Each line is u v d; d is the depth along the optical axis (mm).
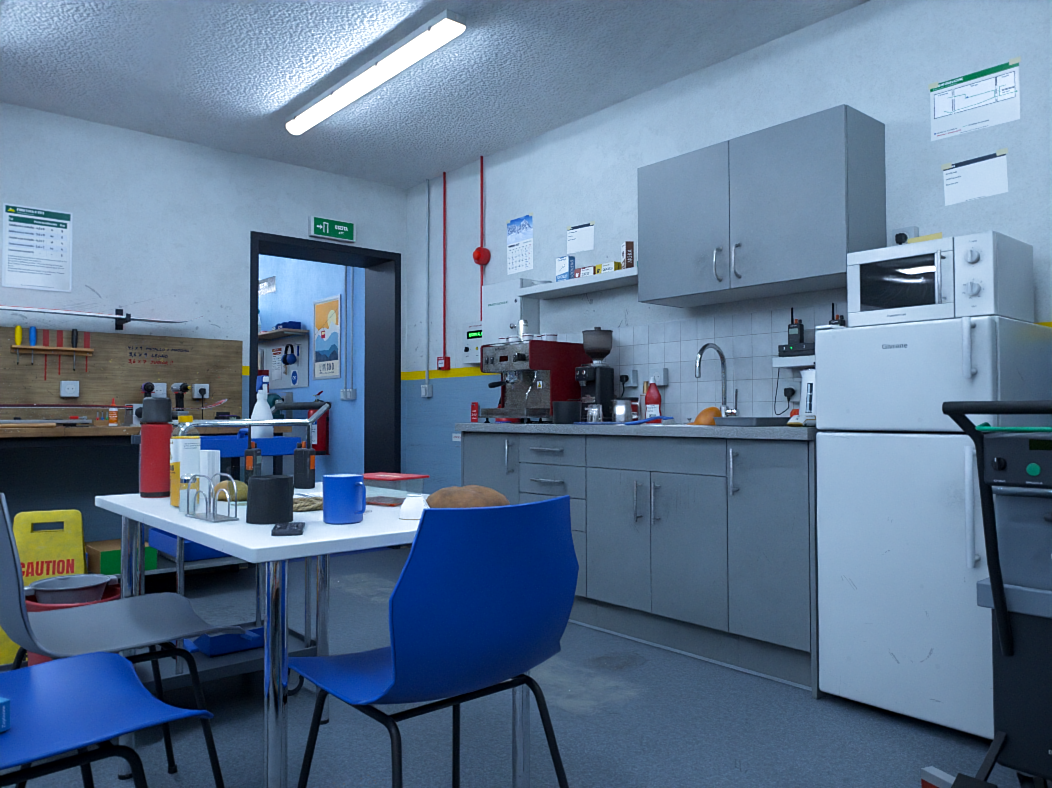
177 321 4528
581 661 3057
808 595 2672
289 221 5161
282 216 5131
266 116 4348
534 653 1480
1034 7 2704
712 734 2359
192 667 1787
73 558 2835
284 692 1371
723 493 2938
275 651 1363
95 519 4382
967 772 2106
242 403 4932
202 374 4760
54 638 1803
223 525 1558
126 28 3354
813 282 3085
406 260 5738
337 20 3290
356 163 5166
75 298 4343
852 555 2529
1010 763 1826
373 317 5883
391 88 3978
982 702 2233
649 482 3210
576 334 4370
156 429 2072
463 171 5221
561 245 4488
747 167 3186
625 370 4033
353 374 6315
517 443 3848
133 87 3959
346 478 1567
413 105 4198
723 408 3529
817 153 2955
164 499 2038
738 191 3217
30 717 1334
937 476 2336
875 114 3119
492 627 1379
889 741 2306
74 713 1346
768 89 3486
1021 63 2731
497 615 1383
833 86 3255
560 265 4282
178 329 4693
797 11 3225
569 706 2584
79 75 3817
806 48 3350
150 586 4410
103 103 4161
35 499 4198
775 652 2836
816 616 2653
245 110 4261
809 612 2669
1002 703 1840
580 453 3516
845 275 2930
